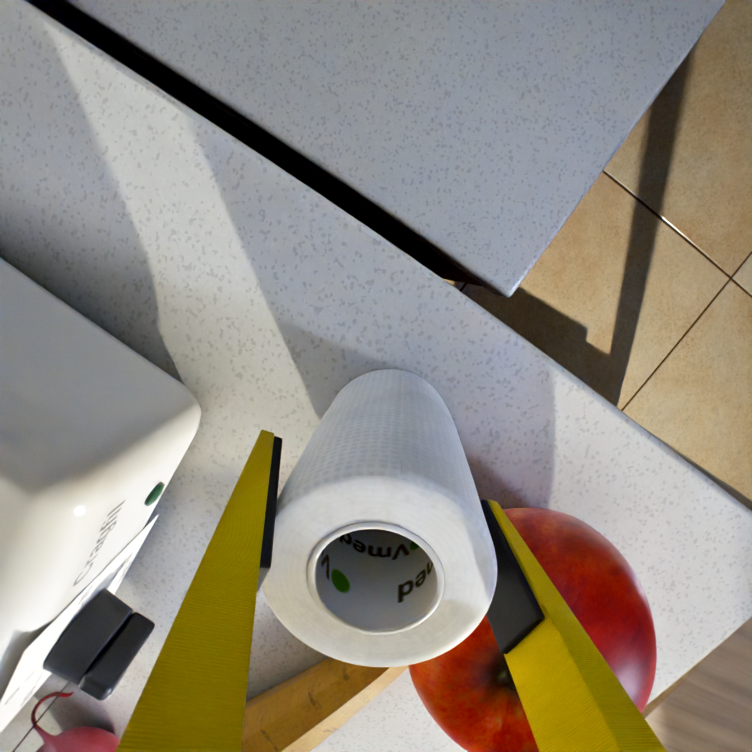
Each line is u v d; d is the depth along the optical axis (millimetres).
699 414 1036
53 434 83
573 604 92
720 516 144
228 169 127
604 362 1022
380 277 133
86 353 112
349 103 183
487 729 94
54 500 79
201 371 144
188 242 134
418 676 106
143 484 107
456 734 98
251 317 138
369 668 150
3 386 84
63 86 124
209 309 139
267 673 178
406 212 193
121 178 130
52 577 88
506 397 139
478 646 95
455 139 183
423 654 75
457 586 71
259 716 159
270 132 189
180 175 129
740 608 154
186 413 124
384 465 69
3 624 88
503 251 194
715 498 143
